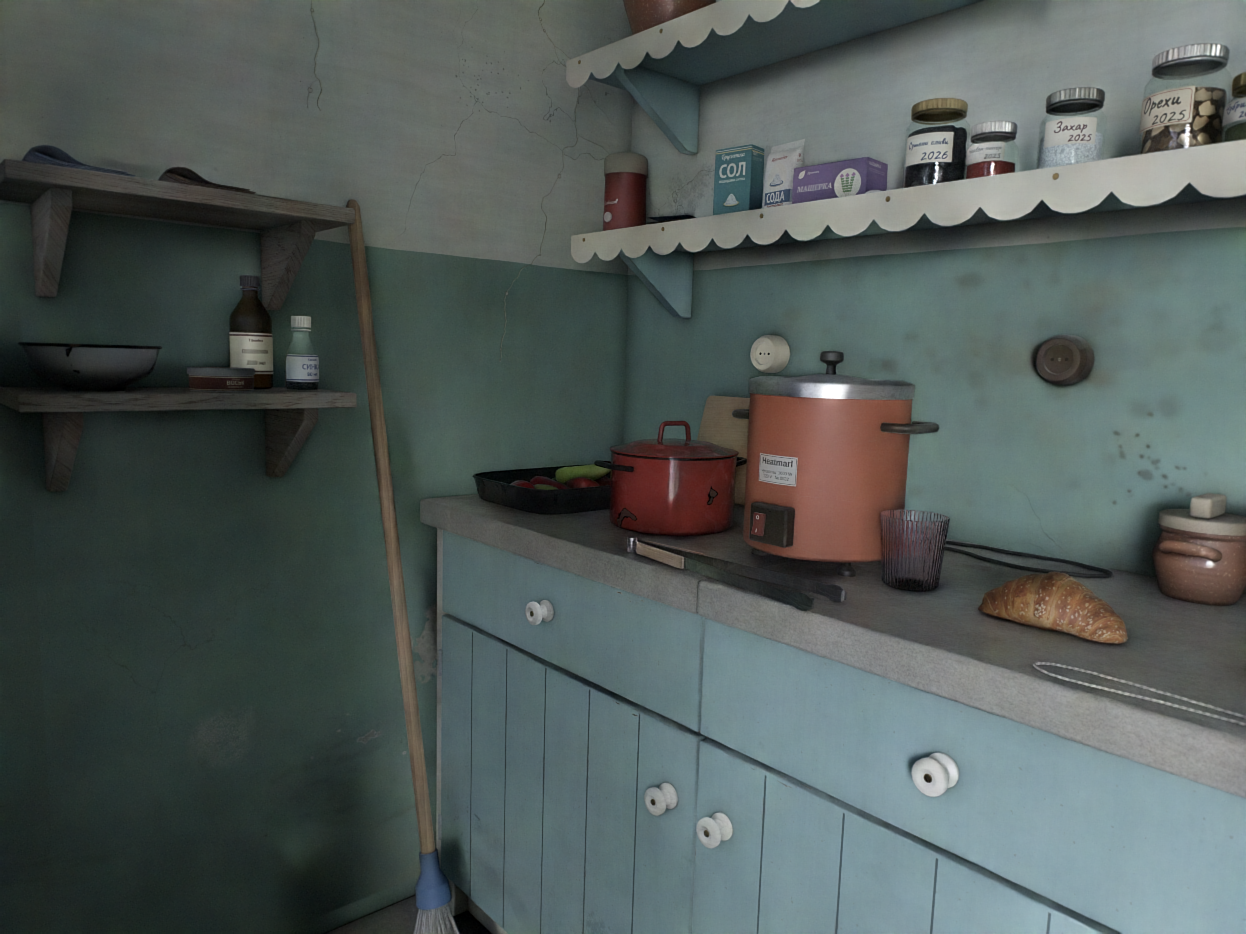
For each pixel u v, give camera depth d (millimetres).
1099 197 964
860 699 892
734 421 1631
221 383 1198
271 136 1360
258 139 1348
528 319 1720
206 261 1319
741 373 1650
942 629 872
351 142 1445
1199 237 1074
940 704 824
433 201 1555
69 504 1236
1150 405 1127
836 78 1453
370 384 1419
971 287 1298
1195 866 669
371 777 1606
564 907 1319
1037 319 1228
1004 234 1256
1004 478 1279
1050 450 1226
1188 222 1082
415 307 1556
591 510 1479
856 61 1422
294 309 1414
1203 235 1071
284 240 1289
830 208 1230
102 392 1107
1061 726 725
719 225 1390
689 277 1723
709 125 1673
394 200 1506
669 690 1110
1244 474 1054
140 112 1238
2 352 1165
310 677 1505
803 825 958
